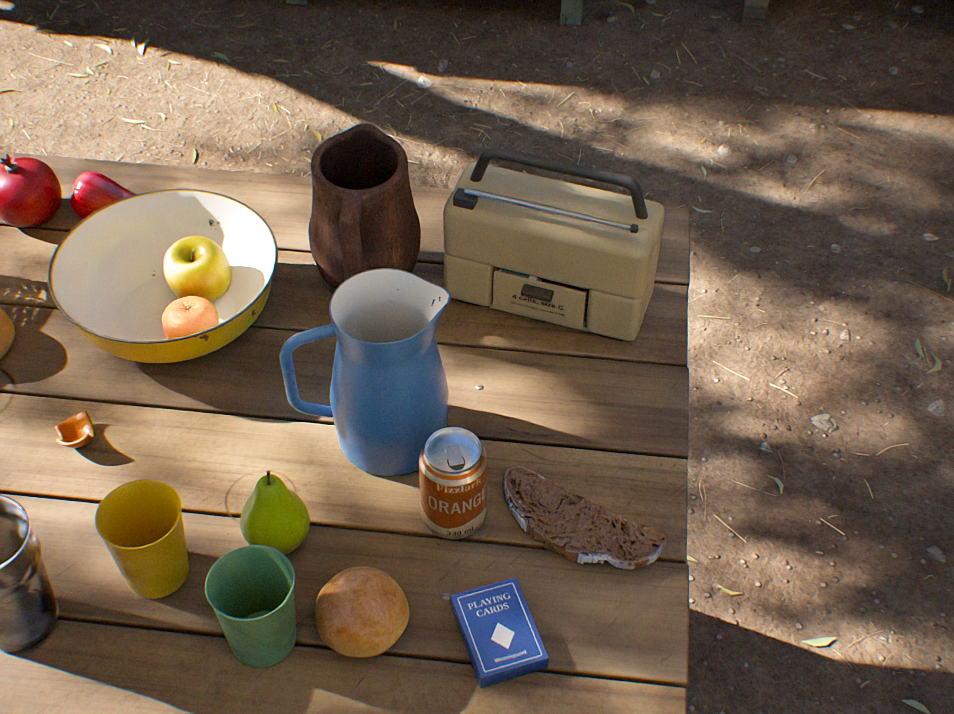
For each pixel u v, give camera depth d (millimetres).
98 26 3225
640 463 1336
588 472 1327
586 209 1384
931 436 2342
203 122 2958
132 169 1655
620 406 1389
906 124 2988
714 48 3190
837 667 2017
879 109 3028
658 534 1254
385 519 1283
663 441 1356
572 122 2978
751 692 1986
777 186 2827
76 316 1421
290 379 1246
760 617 2076
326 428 1363
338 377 1249
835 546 2173
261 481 1190
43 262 1534
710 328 2525
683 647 1188
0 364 1420
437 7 3304
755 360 2468
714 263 2655
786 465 2292
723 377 2436
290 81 3075
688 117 2995
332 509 1291
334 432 1359
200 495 1301
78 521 1277
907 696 1984
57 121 2956
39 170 1540
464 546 1262
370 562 1248
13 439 1347
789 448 2319
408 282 1247
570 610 1214
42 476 1315
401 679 1162
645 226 1367
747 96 3055
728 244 2696
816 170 2867
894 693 1987
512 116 2989
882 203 2791
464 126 2960
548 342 1453
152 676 1161
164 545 1155
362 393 1232
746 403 2391
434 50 3170
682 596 1226
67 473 1318
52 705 1140
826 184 2833
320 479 1316
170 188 1630
